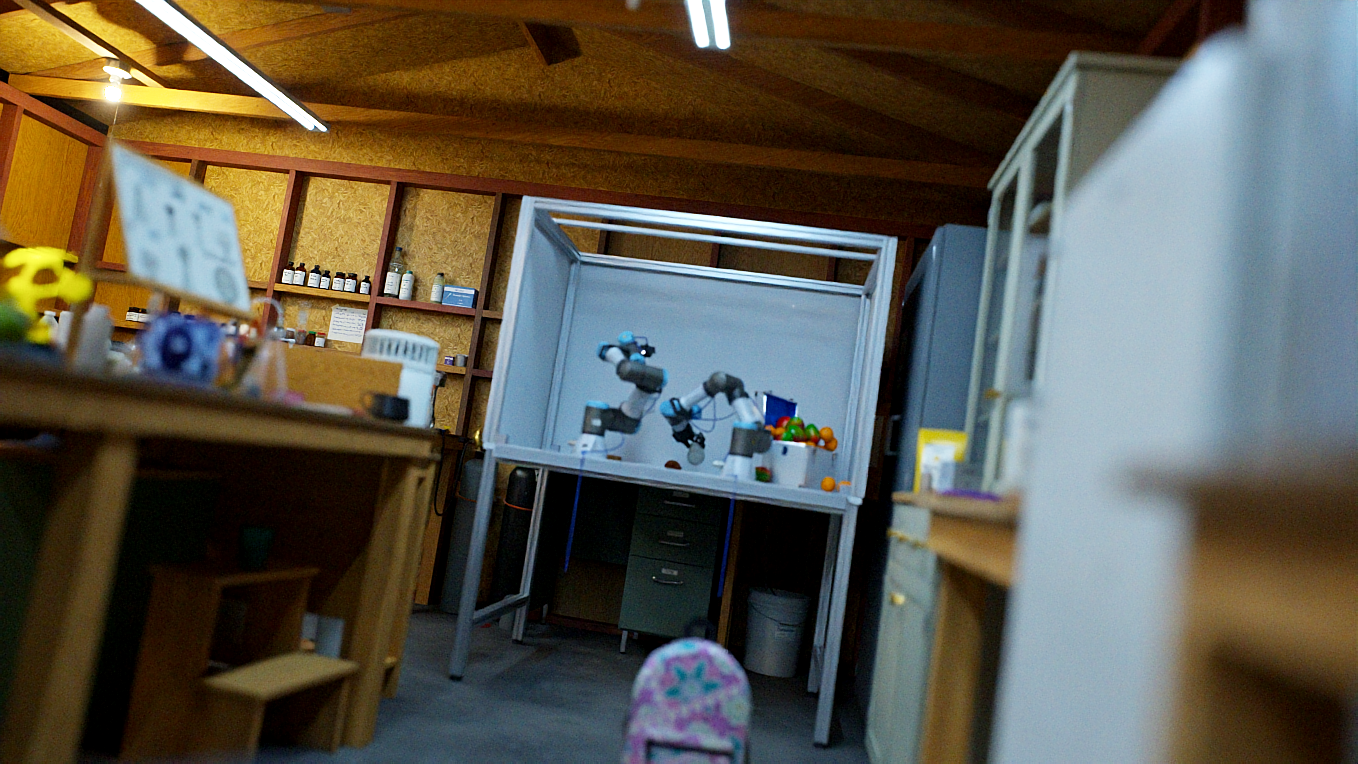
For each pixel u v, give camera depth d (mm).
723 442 4143
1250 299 722
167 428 1526
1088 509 925
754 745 3070
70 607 1391
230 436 1698
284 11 4558
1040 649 1023
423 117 4444
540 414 4105
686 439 3806
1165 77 2165
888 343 4756
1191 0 2339
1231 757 486
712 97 4916
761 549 4724
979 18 3151
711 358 4191
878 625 3320
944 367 3088
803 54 3978
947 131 4085
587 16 3082
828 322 4147
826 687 3174
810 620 4655
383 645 2532
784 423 3722
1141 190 896
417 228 5156
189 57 4691
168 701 2140
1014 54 2885
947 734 1944
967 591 1971
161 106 4652
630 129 5060
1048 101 2397
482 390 5006
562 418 4241
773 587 4696
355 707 2491
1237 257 721
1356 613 359
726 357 4183
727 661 2291
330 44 4910
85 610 1419
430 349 2911
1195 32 2466
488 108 5181
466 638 3328
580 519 4720
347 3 3206
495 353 5019
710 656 2285
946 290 3114
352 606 2643
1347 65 498
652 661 2308
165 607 2173
